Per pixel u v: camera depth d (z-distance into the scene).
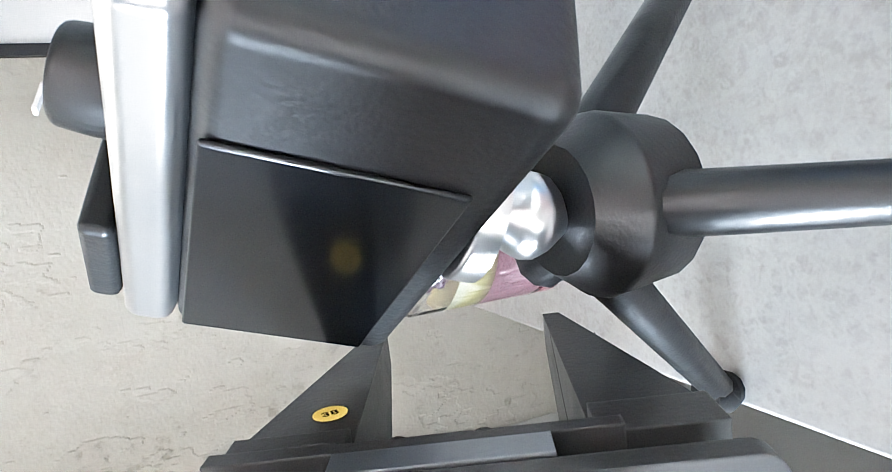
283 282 0.148
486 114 0.099
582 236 0.153
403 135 0.104
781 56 0.220
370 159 0.109
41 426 0.500
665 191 0.147
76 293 0.500
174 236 0.137
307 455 0.130
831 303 0.217
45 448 0.503
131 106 0.099
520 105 0.098
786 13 0.217
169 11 0.084
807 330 0.226
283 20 0.087
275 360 0.570
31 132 0.478
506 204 0.138
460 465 0.121
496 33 0.098
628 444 0.134
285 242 0.132
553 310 0.355
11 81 0.469
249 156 0.107
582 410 0.152
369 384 0.180
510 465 0.117
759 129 0.231
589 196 0.149
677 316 0.205
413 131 0.103
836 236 0.213
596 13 0.294
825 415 0.225
